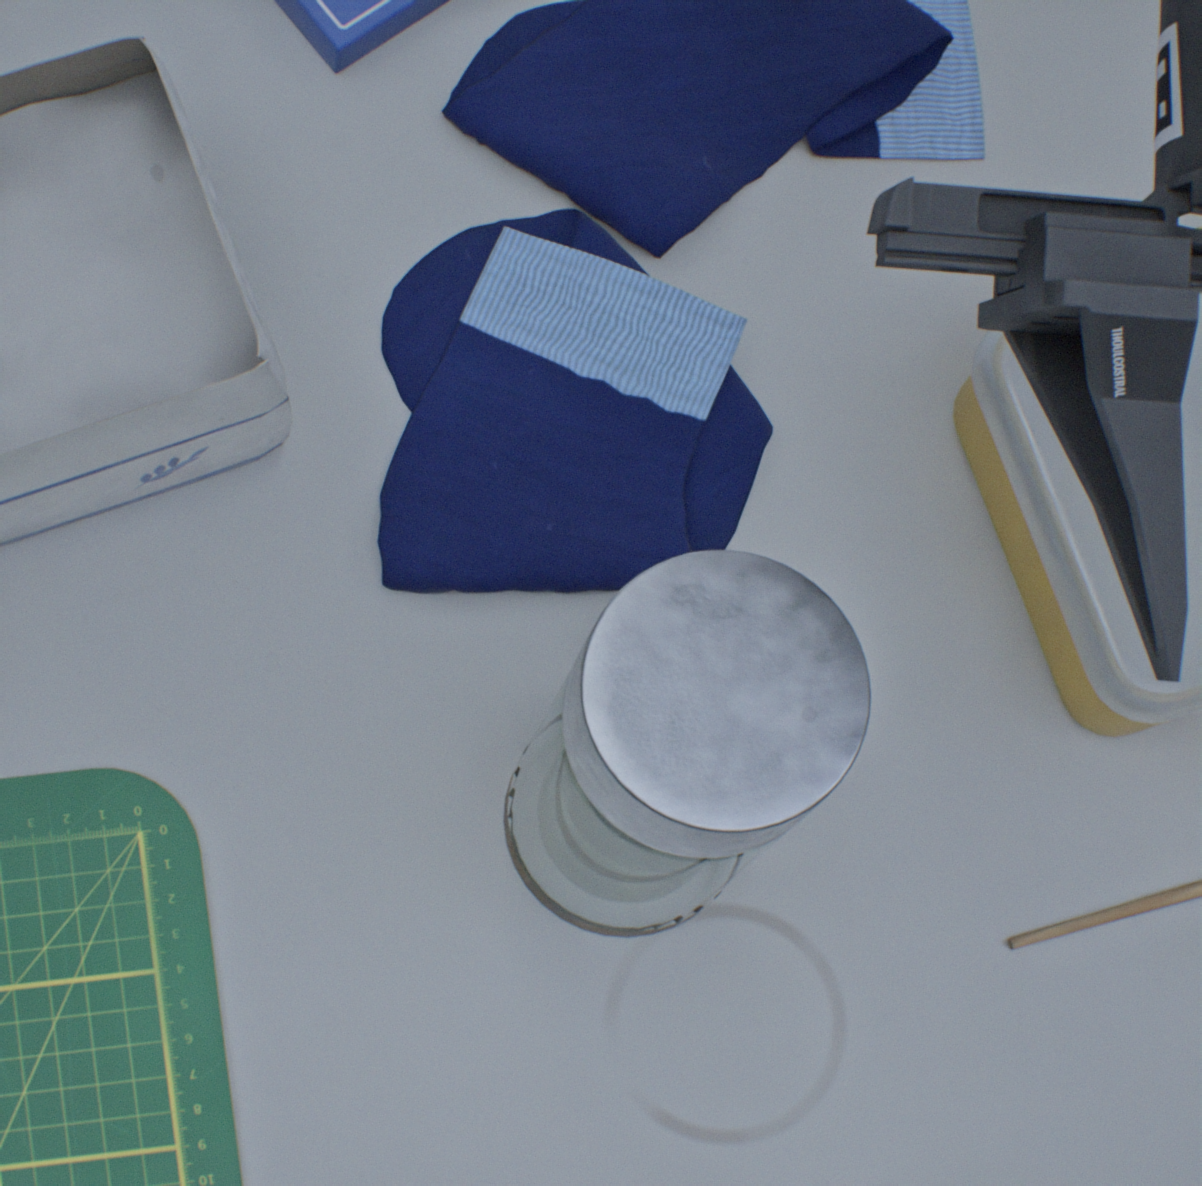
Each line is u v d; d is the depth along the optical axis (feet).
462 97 2.979
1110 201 1.946
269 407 2.756
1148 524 1.932
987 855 2.895
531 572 2.865
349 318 2.950
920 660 2.935
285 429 2.840
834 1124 2.813
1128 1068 2.860
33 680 2.823
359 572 2.888
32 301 2.807
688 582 2.321
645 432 2.935
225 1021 2.767
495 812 2.847
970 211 1.934
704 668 2.306
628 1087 2.798
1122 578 2.001
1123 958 2.886
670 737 2.289
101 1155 2.713
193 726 2.831
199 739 2.829
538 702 2.878
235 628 2.859
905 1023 2.845
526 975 2.812
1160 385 1.906
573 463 2.920
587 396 2.937
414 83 3.020
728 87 3.047
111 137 2.839
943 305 3.031
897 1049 2.838
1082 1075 2.853
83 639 2.839
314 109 3.000
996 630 2.953
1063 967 2.877
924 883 2.881
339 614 2.875
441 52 3.032
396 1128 2.762
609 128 2.996
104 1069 2.732
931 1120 2.825
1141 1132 2.846
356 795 2.834
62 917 2.762
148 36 2.998
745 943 2.845
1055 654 2.902
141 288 2.822
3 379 2.796
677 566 2.323
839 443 2.980
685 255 3.010
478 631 2.888
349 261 2.965
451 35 3.038
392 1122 2.763
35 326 2.800
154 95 2.865
